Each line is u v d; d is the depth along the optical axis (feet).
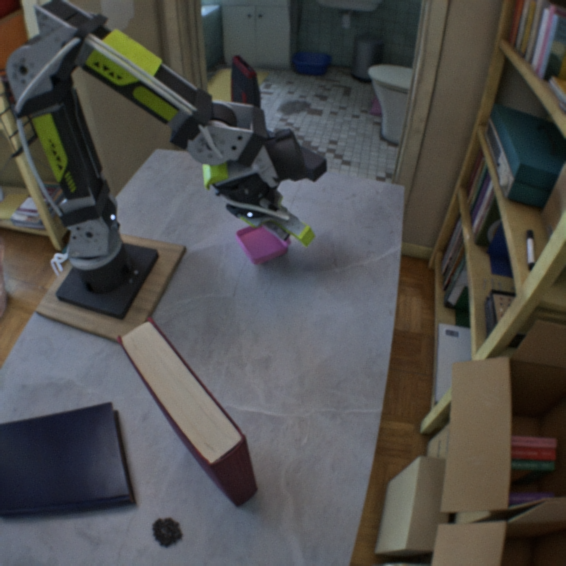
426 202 5.209
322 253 2.362
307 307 2.116
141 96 1.288
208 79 10.305
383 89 7.119
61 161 1.454
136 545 1.318
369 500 3.737
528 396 2.959
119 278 2.048
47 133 1.344
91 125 3.448
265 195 1.802
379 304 2.128
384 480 3.877
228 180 1.633
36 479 1.381
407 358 4.860
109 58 1.122
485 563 1.719
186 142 1.458
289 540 1.369
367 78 10.185
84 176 1.554
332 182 2.803
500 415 2.365
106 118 3.708
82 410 1.625
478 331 3.279
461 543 1.898
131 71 1.166
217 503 1.469
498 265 3.780
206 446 0.948
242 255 2.350
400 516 2.962
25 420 1.561
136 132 4.362
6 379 1.776
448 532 1.994
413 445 4.124
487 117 3.837
